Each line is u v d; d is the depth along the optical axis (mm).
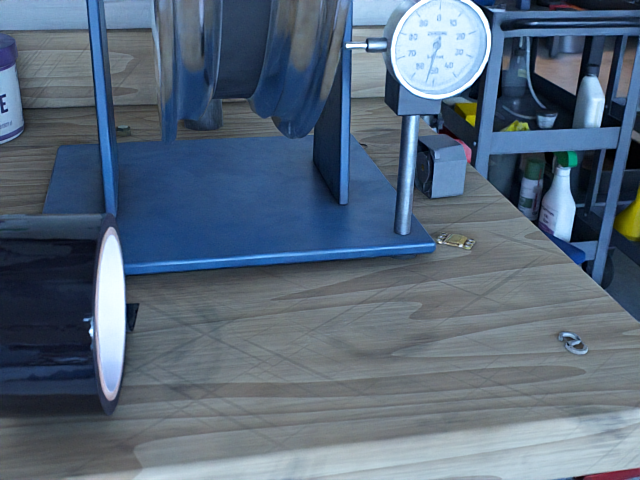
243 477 374
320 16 410
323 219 577
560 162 2022
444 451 393
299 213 585
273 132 802
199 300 500
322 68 426
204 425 392
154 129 800
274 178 647
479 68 427
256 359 444
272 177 648
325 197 614
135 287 513
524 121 2069
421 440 389
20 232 359
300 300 504
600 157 2191
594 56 2195
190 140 725
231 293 509
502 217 629
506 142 1837
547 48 5275
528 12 1713
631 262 2506
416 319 487
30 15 833
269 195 614
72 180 631
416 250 548
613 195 1959
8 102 743
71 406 360
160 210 583
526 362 449
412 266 549
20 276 343
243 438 384
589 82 1911
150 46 847
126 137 776
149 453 373
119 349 421
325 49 414
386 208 598
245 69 467
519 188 2452
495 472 407
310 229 561
